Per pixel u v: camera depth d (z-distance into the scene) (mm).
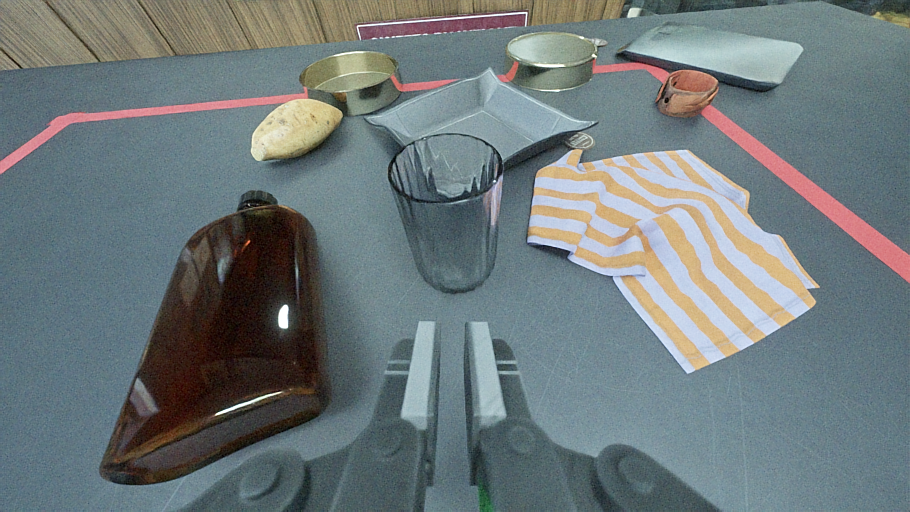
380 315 222
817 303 214
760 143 334
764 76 399
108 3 635
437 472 162
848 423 169
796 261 233
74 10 638
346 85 457
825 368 187
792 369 187
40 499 162
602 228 262
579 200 260
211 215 297
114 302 238
